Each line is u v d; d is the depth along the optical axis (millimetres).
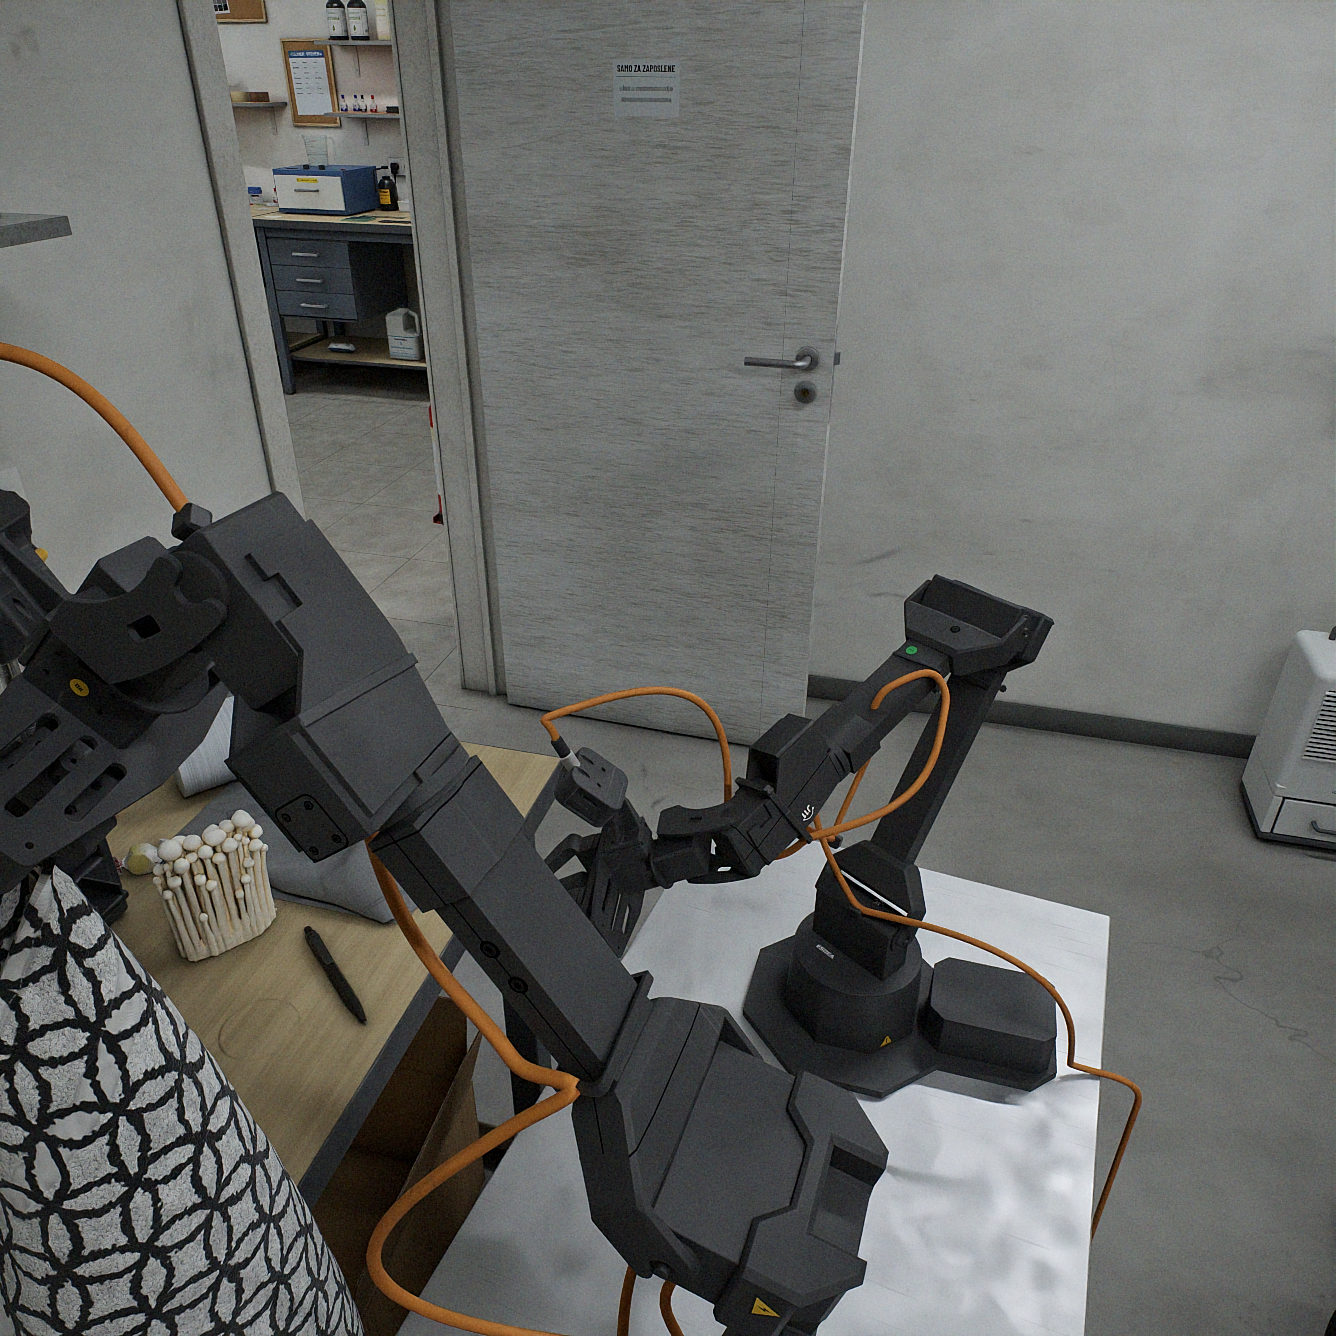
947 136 2267
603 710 2893
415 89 2284
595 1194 392
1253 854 2441
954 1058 992
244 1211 602
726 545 2538
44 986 490
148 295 1456
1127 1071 1913
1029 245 2328
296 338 6044
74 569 1395
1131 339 2366
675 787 2655
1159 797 2629
